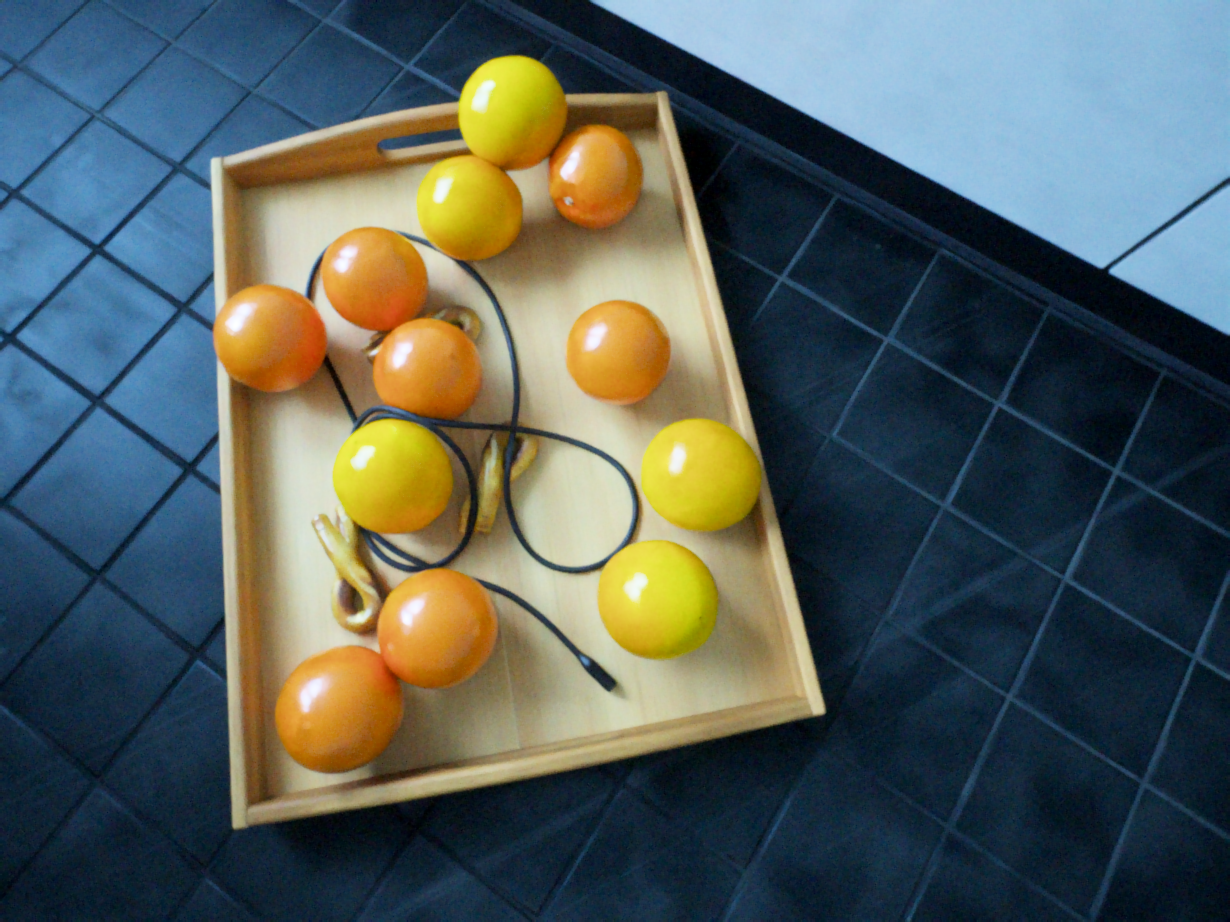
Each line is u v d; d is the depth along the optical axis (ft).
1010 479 1.680
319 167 1.831
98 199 1.895
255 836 1.464
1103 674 1.556
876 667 1.560
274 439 1.664
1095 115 1.200
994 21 1.168
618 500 1.624
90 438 1.706
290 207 1.843
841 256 1.849
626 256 1.802
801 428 1.716
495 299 1.751
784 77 1.507
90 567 1.619
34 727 1.525
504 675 1.517
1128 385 1.748
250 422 1.676
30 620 1.585
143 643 1.572
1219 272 1.308
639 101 1.820
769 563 1.536
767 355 1.769
